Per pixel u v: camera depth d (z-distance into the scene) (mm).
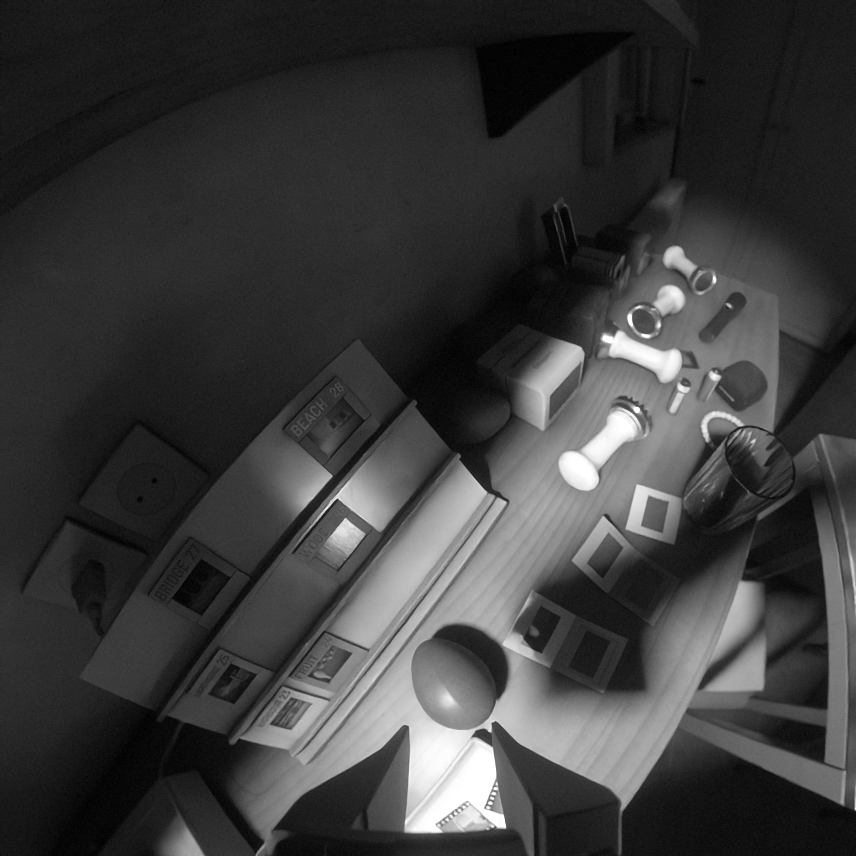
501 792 91
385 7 78
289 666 197
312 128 184
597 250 469
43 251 89
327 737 216
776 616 791
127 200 116
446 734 220
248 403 265
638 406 302
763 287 1345
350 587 226
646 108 890
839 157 649
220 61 72
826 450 261
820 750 507
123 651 128
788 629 756
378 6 75
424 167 288
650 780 627
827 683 615
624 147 592
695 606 242
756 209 1078
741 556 254
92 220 105
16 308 87
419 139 262
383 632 256
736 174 1021
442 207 338
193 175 141
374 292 327
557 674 236
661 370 351
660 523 288
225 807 179
